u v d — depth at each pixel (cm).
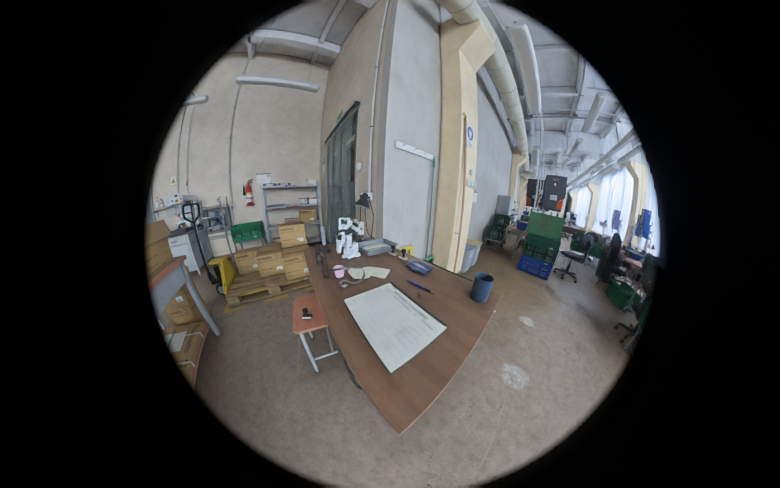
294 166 249.2
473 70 112.9
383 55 79.2
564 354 63.6
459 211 154.7
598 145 207.0
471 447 28.4
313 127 246.2
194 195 110.9
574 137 271.3
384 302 46.7
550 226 175.2
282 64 136.0
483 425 38.7
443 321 40.0
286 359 69.7
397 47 71.9
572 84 107.9
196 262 112.4
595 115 67.3
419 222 153.7
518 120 244.4
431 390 20.9
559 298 133.3
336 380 65.7
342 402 53.1
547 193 200.3
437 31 84.8
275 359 66.6
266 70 122.1
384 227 123.0
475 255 229.8
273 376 54.7
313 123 242.7
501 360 77.7
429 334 34.5
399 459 26.3
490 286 44.9
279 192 243.4
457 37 78.1
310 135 248.8
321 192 302.3
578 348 61.8
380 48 79.2
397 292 52.6
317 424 37.3
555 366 57.9
